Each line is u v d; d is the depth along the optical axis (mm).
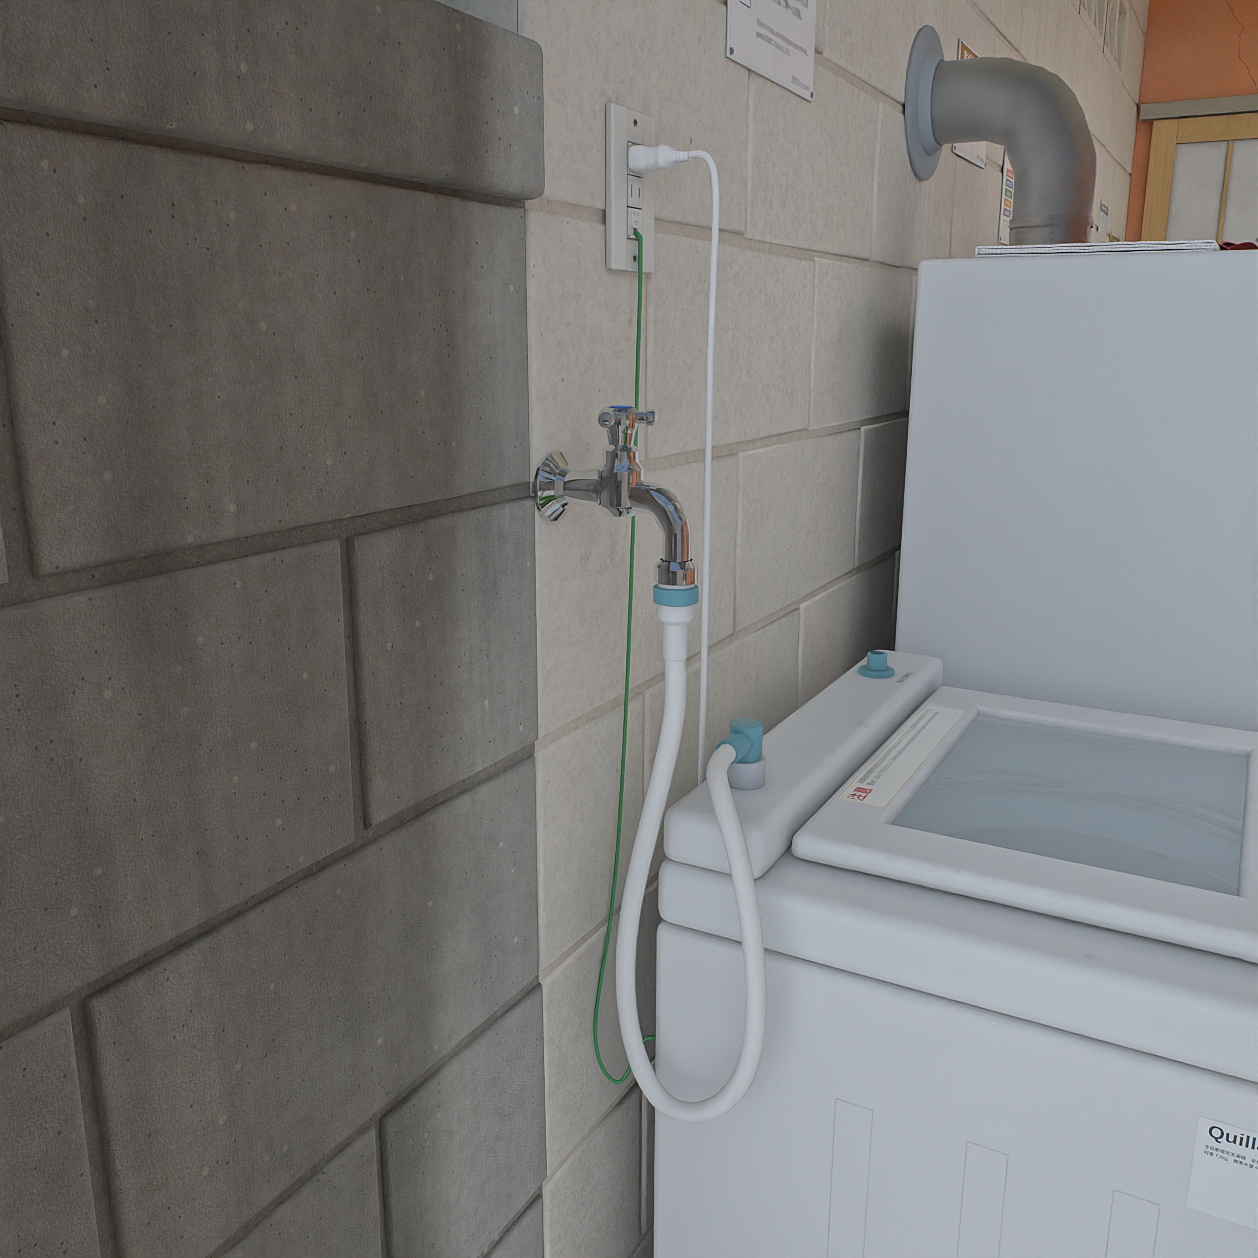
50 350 495
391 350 685
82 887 541
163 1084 599
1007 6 1912
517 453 813
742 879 838
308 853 673
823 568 1429
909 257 1592
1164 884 831
